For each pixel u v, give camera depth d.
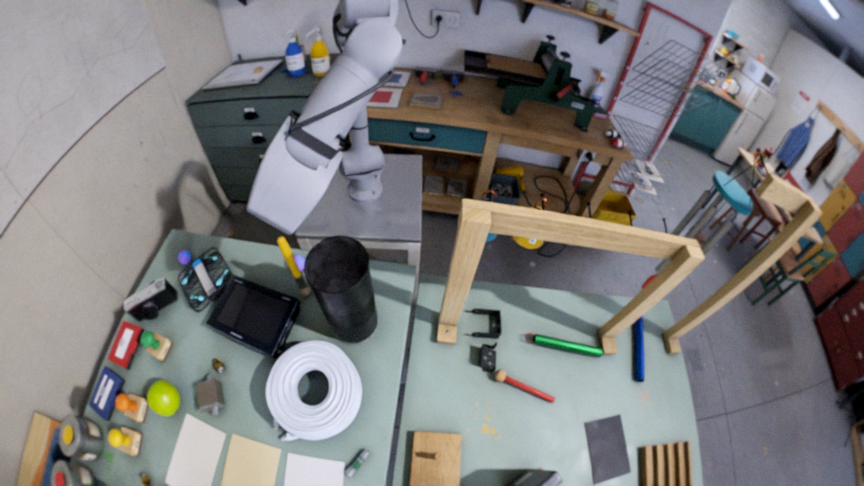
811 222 0.254
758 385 1.218
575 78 1.421
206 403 0.433
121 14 0.711
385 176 0.918
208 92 1.326
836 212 1.288
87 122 0.728
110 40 0.711
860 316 0.872
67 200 0.700
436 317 0.659
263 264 0.659
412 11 1.390
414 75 1.587
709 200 2.214
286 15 1.414
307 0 1.349
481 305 0.682
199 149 1.538
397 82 1.491
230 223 1.847
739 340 1.444
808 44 1.365
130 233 1.090
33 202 0.532
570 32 1.338
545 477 0.369
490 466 0.475
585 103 1.262
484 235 0.404
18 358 0.440
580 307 0.686
